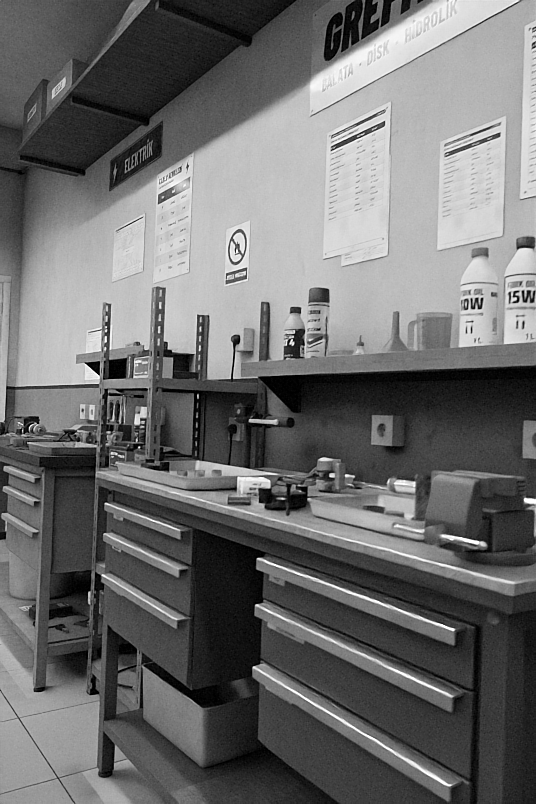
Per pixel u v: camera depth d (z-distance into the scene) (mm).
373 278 2043
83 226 4265
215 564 1639
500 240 1671
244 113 2704
